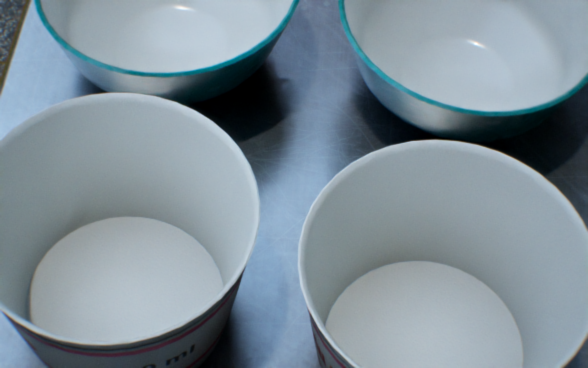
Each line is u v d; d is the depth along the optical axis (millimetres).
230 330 465
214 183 451
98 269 475
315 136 527
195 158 452
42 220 466
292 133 528
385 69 535
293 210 502
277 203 504
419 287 476
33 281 469
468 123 476
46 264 475
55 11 513
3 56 1669
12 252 449
